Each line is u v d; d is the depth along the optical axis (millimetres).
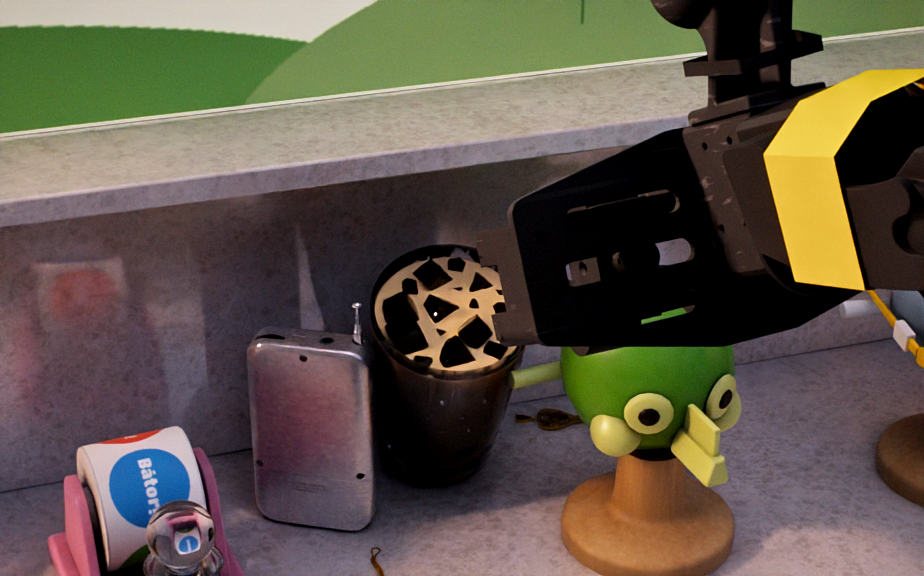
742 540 989
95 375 1007
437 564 967
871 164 468
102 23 914
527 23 993
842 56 1040
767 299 533
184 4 924
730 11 499
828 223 449
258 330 1028
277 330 954
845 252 448
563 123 947
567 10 997
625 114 959
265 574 958
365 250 1027
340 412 952
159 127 937
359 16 958
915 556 978
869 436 1085
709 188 515
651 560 951
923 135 486
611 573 956
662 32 1023
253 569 962
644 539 961
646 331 513
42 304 976
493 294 971
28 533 988
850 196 440
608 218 527
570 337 501
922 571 966
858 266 446
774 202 466
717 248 518
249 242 1000
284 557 971
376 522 1001
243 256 1003
